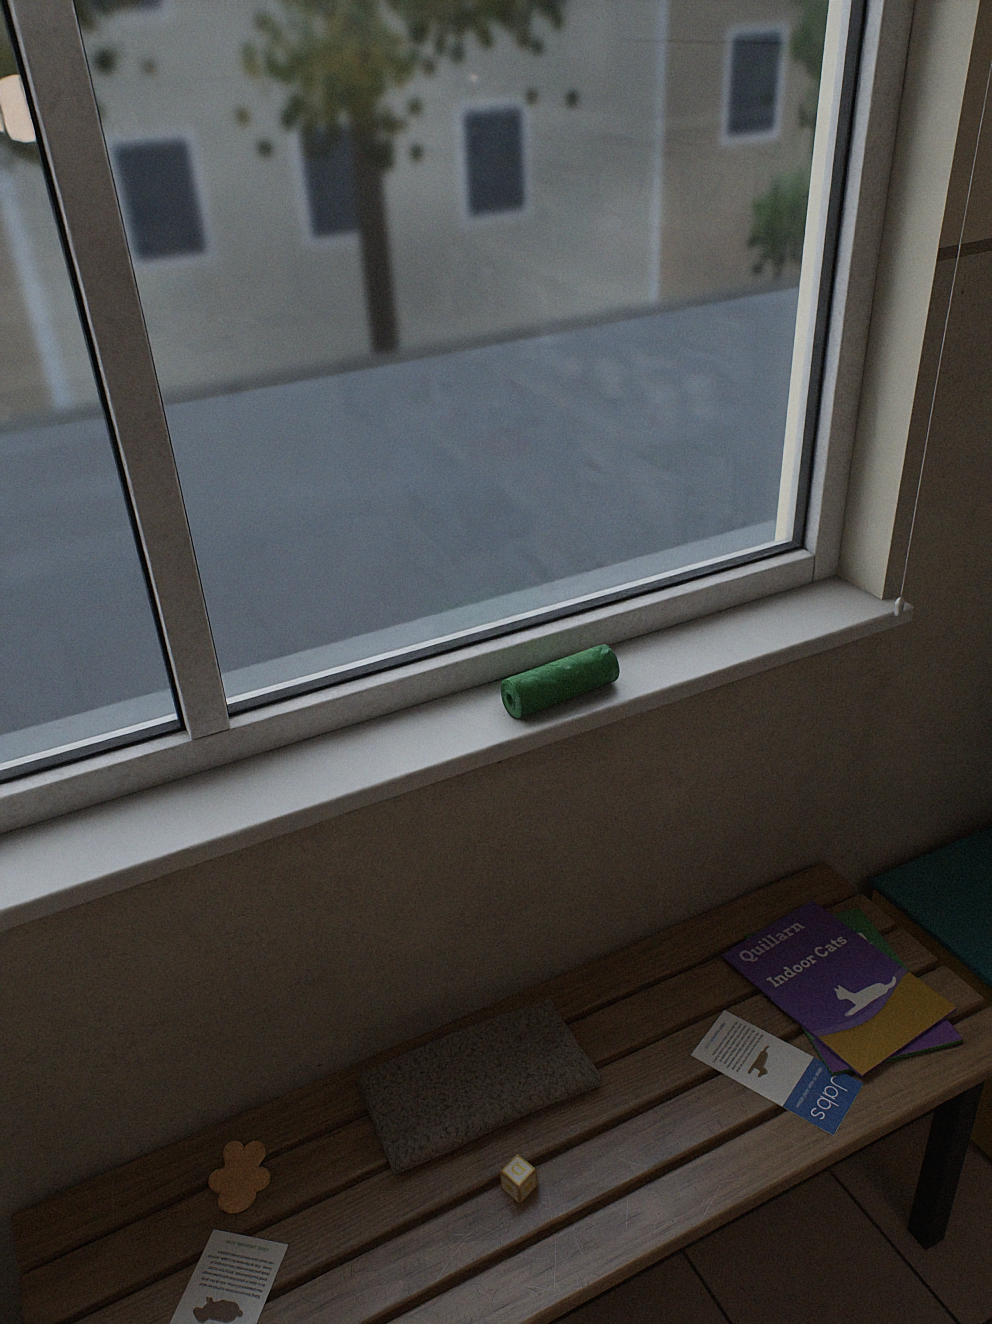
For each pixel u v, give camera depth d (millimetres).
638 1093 1511
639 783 1615
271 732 1399
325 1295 1301
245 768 1383
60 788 1301
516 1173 1382
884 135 1412
